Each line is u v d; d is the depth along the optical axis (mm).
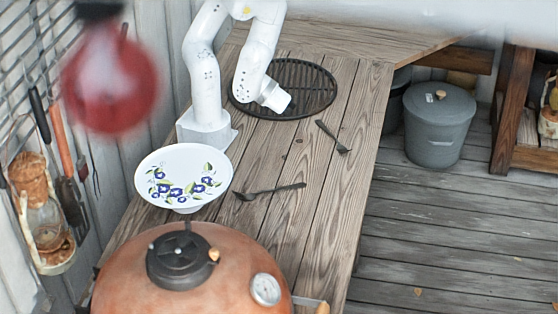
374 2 241
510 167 3363
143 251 1330
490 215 3095
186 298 1245
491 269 2845
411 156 3340
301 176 1864
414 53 2382
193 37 1837
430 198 3166
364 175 1878
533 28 236
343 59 2329
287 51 2355
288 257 1640
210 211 1746
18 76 1409
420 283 2776
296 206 1775
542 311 2676
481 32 3440
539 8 230
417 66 3636
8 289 1487
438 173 3303
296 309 1522
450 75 3548
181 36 2450
